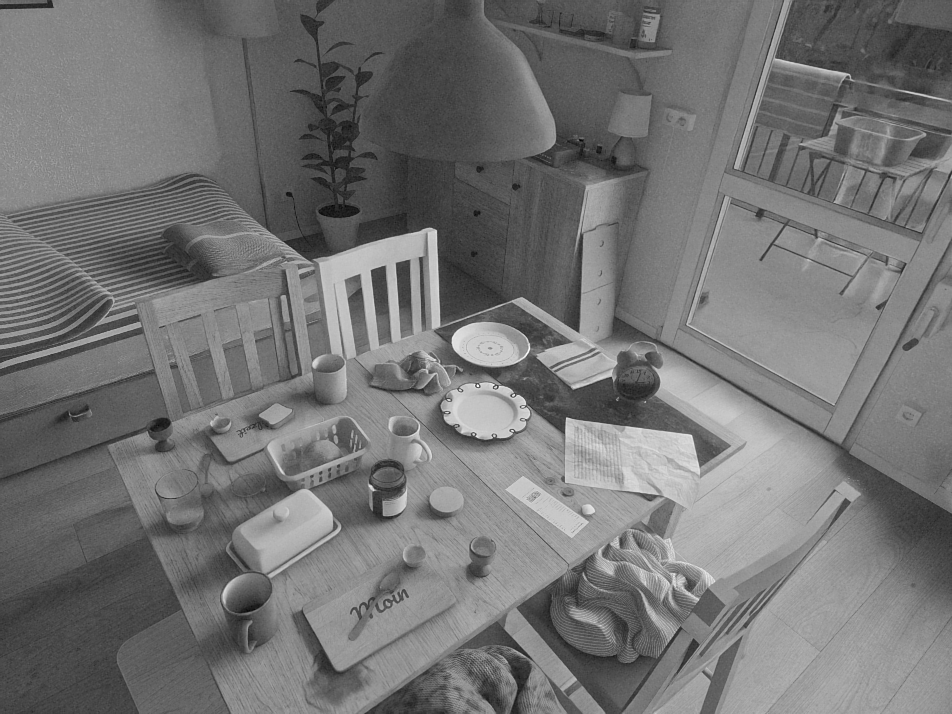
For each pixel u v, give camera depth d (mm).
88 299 2179
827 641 1926
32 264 2401
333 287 1805
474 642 1369
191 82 3179
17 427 2118
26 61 2743
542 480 1364
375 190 4159
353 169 3737
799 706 1759
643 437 1491
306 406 1501
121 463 1331
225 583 1116
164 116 3178
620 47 2641
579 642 1346
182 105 3204
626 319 3361
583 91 3118
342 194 3559
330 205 3854
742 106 2507
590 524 1273
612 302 3167
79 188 3102
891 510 2381
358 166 3994
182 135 3273
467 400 1555
